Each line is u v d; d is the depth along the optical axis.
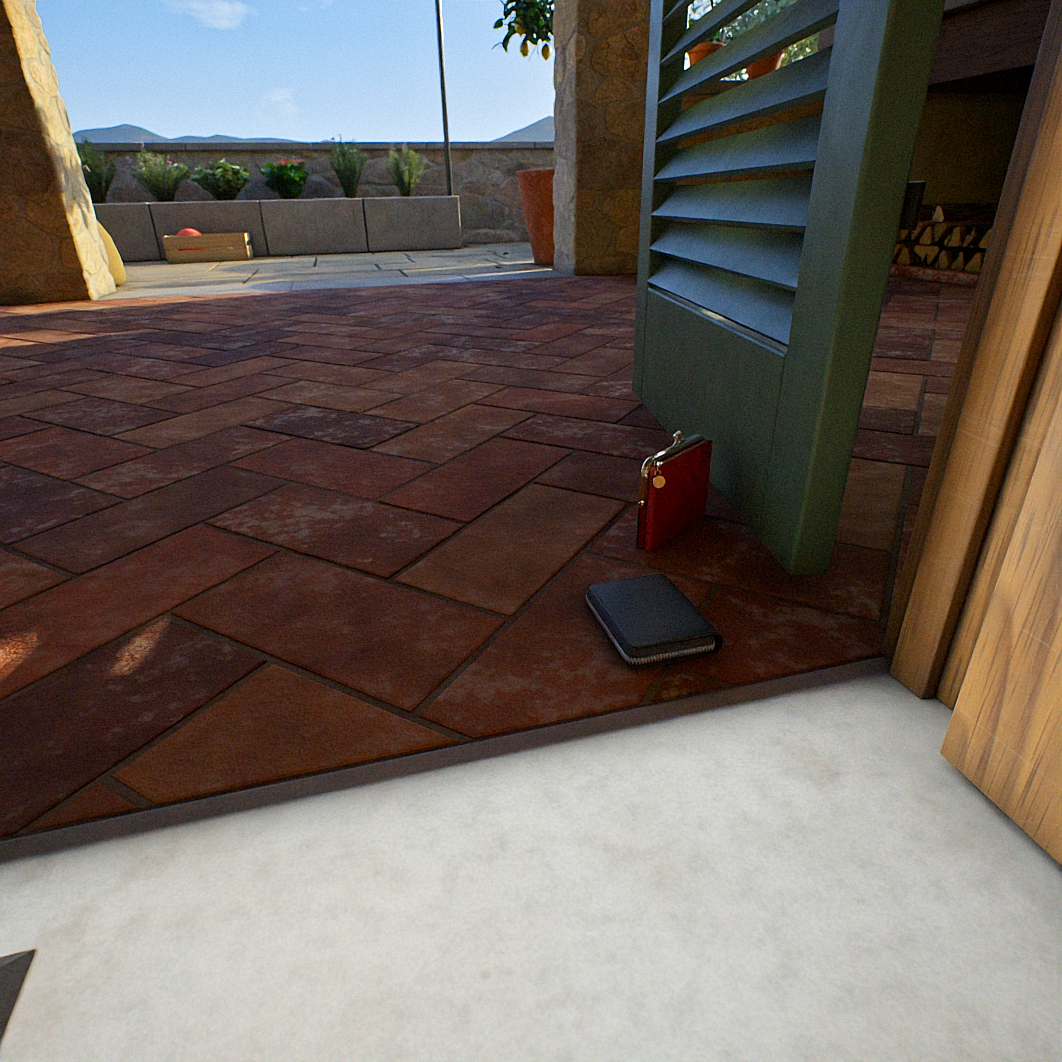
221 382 1.393
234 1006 0.305
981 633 0.379
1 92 2.362
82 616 0.600
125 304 2.557
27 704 0.495
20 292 2.622
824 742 0.444
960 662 0.454
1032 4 2.144
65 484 0.890
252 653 0.549
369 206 4.815
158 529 0.760
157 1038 0.294
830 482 0.556
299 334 1.889
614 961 0.319
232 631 0.574
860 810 0.394
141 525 0.771
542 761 0.434
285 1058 0.286
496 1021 0.297
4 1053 0.290
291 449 1.000
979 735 0.389
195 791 0.418
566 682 0.505
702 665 0.519
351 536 0.732
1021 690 0.359
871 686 0.493
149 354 1.670
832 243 0.496
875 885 0.352
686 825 0.388
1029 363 0.372
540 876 0.360
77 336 1.933
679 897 0.348
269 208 4.660
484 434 1.044
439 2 4.442
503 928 0.335
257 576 0.658
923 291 2.409
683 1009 0.300
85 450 1.016
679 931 0.332
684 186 0.921
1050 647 0.340
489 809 0.401
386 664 0.529
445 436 1.040
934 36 0.422
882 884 0.352
